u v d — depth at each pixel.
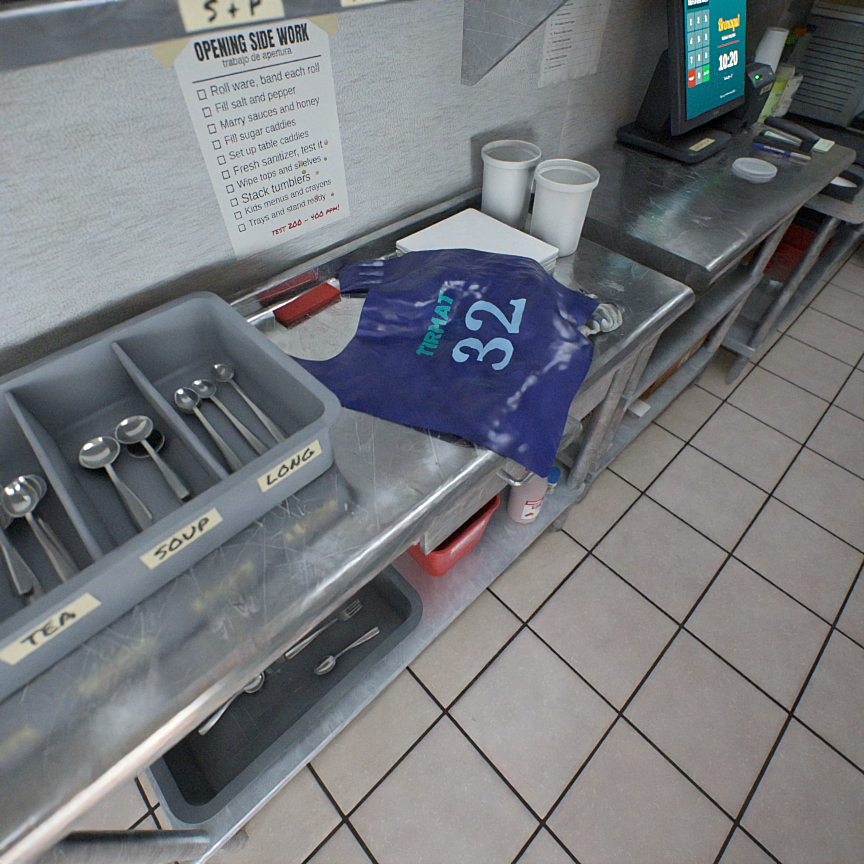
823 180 1.112
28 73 0.461
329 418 0.503
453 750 1.130
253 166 0.668
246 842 0.995
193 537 0.462
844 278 2.465
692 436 1.763
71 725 0.401
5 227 0.516
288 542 0.515
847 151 1.218
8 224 0.517
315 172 0.739
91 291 0.614
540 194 0.824
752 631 1.312
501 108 0.934
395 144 0.812
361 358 0.692
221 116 0.604
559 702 1.197
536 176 0.811
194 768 0.859
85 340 0.580
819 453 1.717
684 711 1.185
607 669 1.249
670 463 1.682
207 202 0.653
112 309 0.645
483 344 0.692
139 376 0.550
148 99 0.542
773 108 1.545
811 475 1.653
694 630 1.314
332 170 0.757
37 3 0.298
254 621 0.461
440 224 0.877
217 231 0.686
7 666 0.389
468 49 0.787
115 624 0.456
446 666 1.250
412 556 1.155
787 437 1.763
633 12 1.041
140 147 0.563
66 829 0.373
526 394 0.629
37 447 0.482
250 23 0.379
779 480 1.640
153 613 0.464
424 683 1.224
